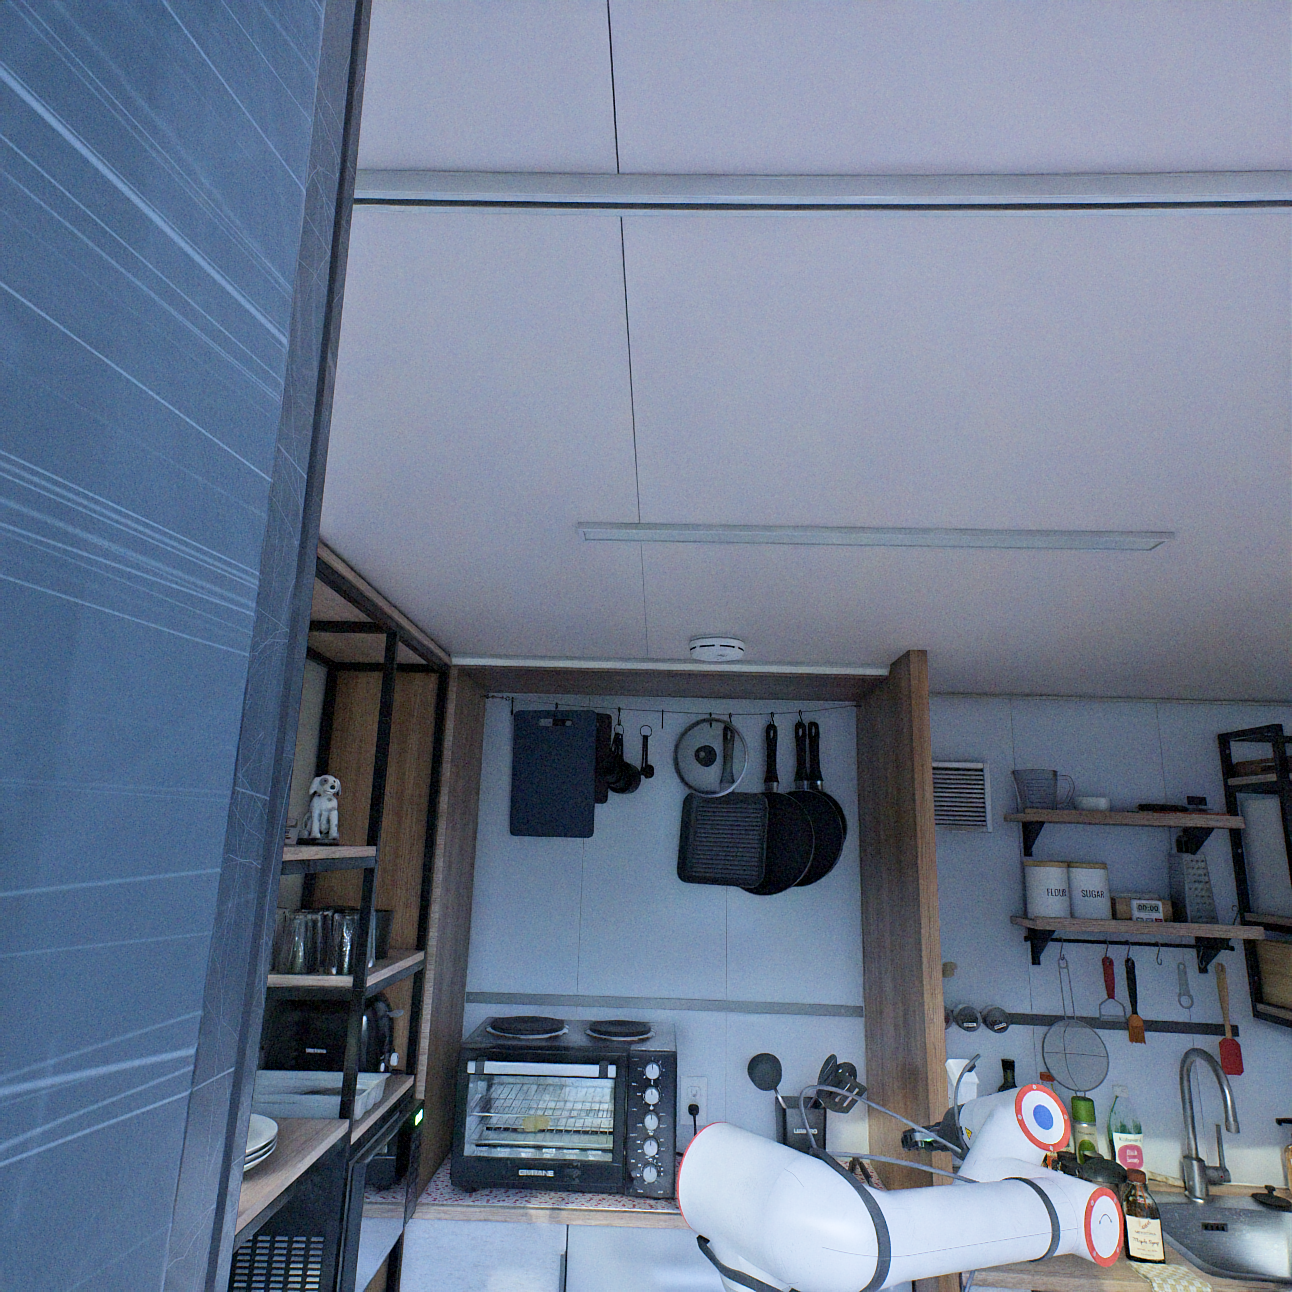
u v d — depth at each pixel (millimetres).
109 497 71
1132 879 2514
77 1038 67
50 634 65
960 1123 1338
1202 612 1698
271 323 92
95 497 69
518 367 889
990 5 503
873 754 2404
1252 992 2433
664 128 590
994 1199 1025
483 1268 1994
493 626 1975
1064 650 2042
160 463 76
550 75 553
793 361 863
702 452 1067
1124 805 2557
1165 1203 2194
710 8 508
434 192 630
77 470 68
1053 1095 1260
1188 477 1104
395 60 547
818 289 752
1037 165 615
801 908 2515
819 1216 912
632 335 827
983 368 868
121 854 72
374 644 2059
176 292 79
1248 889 2503
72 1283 67
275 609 188
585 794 2503
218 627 83
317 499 291
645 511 1262
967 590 1598
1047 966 2470
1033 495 1169
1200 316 780
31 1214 64
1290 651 1988
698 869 2491
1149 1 501
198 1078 163
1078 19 511
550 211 644
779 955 2489
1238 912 2359
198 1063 162
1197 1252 2167
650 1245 1996
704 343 836
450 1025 2320
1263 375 872
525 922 2523
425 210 648
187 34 81
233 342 86
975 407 943
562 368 888
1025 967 2470
